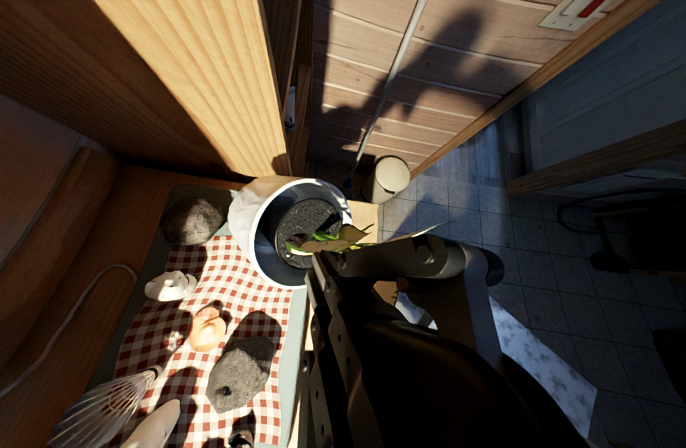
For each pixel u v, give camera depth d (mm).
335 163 1584
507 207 1864
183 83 275
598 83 1636
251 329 407
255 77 249
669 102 1369
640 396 1673
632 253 1893
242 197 268
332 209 267
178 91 290
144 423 329
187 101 305
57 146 423
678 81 1367
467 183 1843
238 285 418
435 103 952
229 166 504
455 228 1715
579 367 1639
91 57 267
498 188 1894
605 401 1617
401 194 1687
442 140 1201
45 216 414
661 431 1641
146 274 397
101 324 440
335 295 93
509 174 1953
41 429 407
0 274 395
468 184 1843
